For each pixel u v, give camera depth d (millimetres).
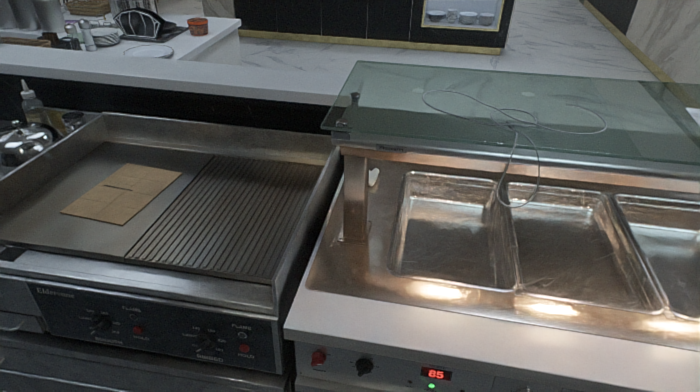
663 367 971
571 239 1399
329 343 1035
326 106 1579
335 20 5716
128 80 1629
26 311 1247
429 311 1080
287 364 1259
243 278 1179
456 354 984
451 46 5684
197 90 1599
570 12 7515
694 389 931
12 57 1740
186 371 1239
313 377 1172
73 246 1249
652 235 1480
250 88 1557
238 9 5869
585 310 1088
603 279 1261
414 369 1081
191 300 1117
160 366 1250
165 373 1262
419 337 1018
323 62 5323
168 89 1619
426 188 1603
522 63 5398
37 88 1763
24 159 1521
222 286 1171
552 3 8054
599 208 1502
